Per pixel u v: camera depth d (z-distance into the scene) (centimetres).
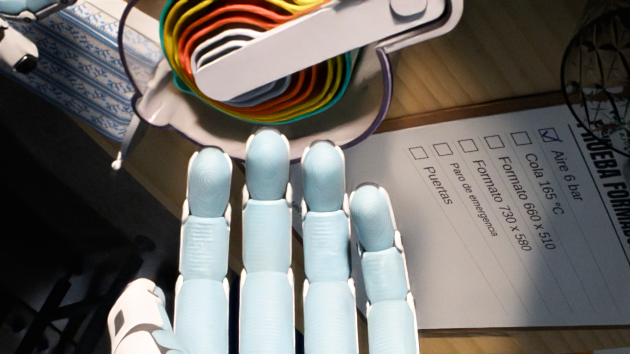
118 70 49.7
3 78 204.2
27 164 236.6
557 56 44.8
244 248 28.0
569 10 41.9
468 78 48.5
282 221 27.6
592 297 61.4
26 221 266.8
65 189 241.7
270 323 26.8
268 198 27.2
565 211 54.7
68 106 54.4
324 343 26.3
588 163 50.4
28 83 53.5
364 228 25.6
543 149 50.7
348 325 26.9
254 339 26.5
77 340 338.2
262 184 26.7
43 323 271.3
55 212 255.3
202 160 25.7
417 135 53.4
